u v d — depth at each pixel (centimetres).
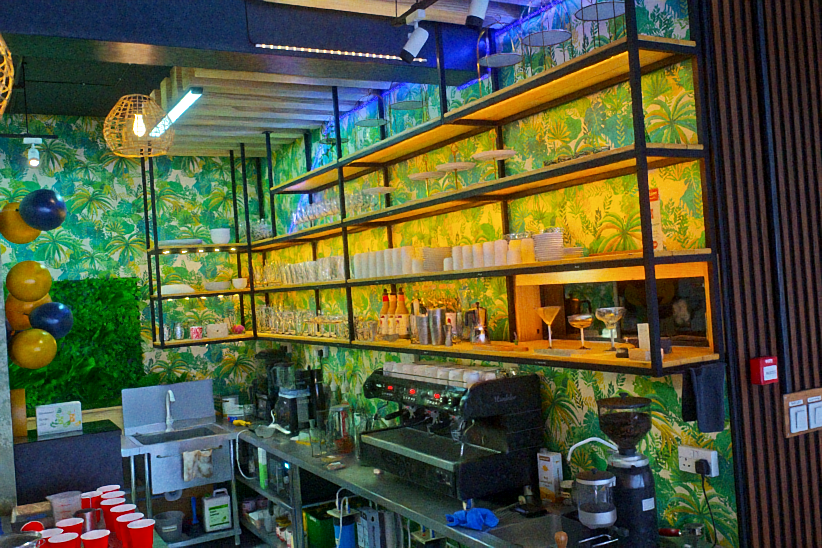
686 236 277.2
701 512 278.1
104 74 504.4
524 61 334.3
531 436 342.4
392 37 350.2
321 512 516.8
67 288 596.6
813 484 280.1
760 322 270.3
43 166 595.7
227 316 658.7
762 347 270.2
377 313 494.7
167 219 638.5
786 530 271.8
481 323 363.0
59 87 526.9
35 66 477.8
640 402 256.6
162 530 539.9
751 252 270.8
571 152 327.6
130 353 615.4
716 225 265.3
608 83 301.4
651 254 249.9
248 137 582.7
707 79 264.3
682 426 283.5
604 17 289.9
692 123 272.2
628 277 301.4
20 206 367.1
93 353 602.8
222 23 312.8
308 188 562.6
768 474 269.8
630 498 254.9
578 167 275.7
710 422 250.8
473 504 330.9
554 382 345.5
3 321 360.0
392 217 445.5
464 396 329.6
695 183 272.5
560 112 332.2
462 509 332.8
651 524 255.7
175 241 581.8
